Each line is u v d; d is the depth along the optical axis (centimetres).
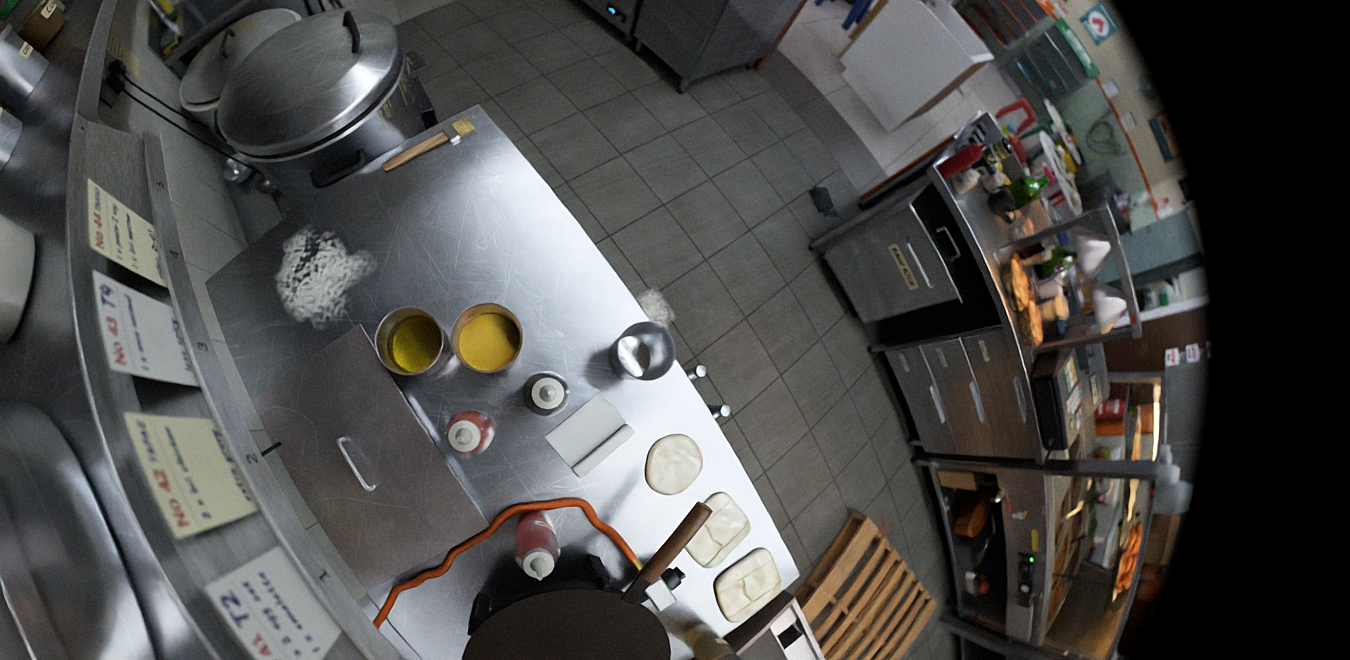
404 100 76.5
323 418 60.9
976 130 68.7
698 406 66.7
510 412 66.6
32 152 15.0
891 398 150.2
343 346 62.6
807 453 147.3
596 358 67.8
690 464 64.4
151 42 74.4
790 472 146.3
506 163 73.0
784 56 179.9
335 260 70.3
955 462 112.9
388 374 62.0
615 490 64.7
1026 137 177.4
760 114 171.3
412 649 60.1
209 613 12.0
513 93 170.8
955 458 113.7
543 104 169.8
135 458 13.3
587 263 70.1
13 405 9.9
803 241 160.9
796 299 156.9
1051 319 62.6
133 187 19.9
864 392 150.8
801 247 160.5
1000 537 117.7
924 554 137.0
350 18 60.5
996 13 150.8
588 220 161.1
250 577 13.7
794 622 64.5
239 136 62.7
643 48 176.6
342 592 19.0
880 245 116.0
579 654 48.7
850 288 143.2
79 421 12.1
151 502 12.9
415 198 72.0
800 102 174.1
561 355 67.9
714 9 113.2
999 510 120.3
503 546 63.4
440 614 61.4
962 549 114.8
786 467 146.7
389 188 72.3
